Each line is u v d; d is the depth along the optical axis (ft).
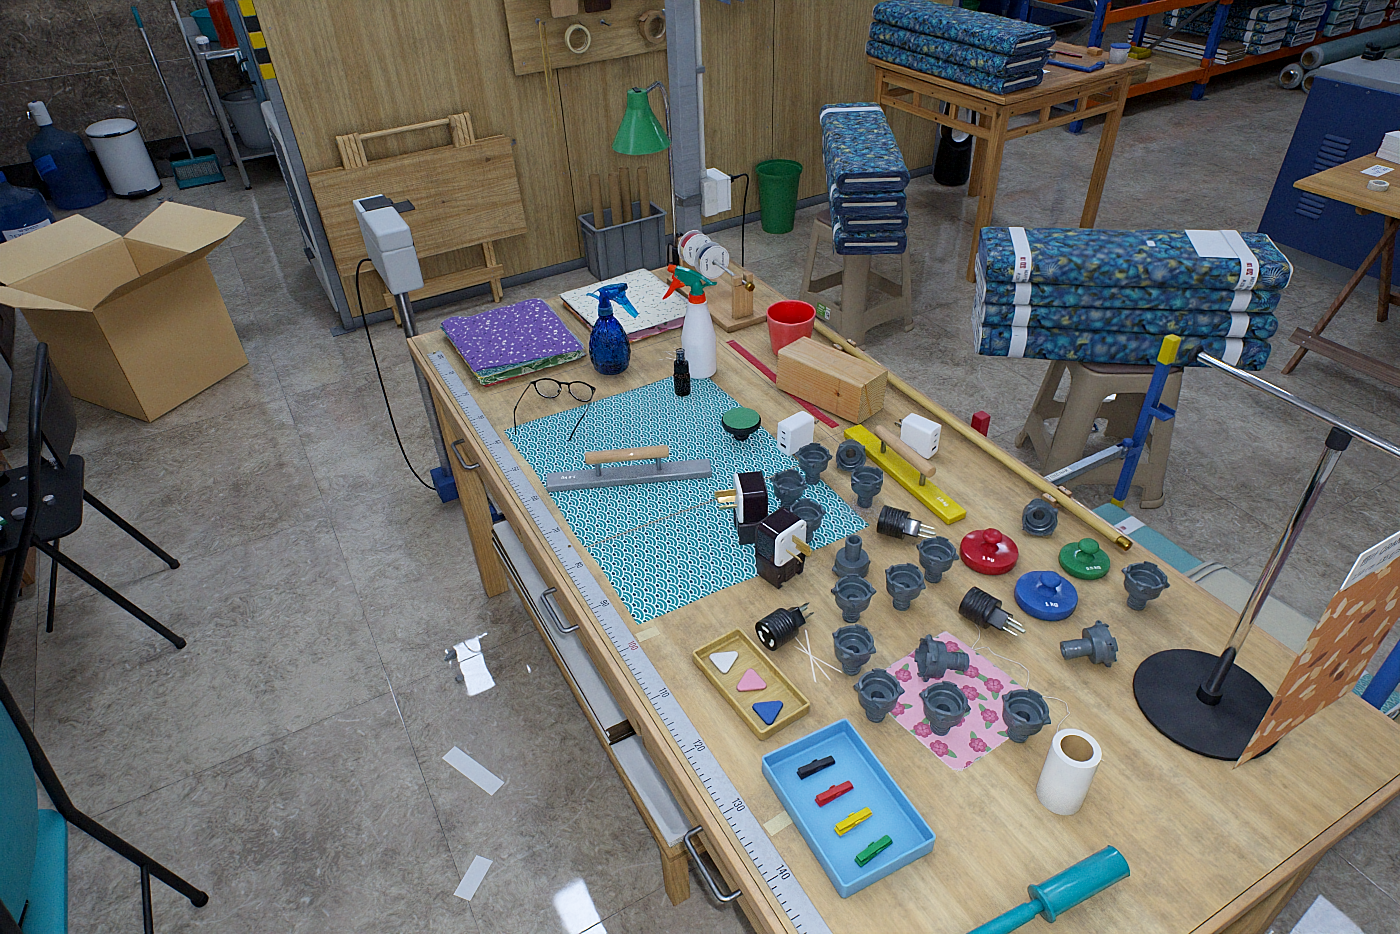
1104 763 3.757
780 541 4.396
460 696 7.407
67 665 7.839
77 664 7.844
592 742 7.008
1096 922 3.254
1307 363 10.837
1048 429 9.994
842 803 3.645
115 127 16.006
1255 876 3.366
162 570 8.740
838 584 4.343
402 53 10.897
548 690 7.420
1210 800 3.610
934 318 12.049
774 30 13.158
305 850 6.398
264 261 14.285
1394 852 6.101
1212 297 7.745
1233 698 3.947
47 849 4.866
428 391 8.564
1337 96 11.499
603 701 6.268
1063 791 3.493
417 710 7.313
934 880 3.394
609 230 12.765
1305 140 11.994
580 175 12.862
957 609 4.457
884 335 11.748
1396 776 3.677
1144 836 3.502
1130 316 7.921
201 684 7.614
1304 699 3.441
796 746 3.797
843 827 3.518
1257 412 10.095
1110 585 4.547
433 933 5.906
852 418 5.688
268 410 10.894
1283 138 16.841
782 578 4.608
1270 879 3.355
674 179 7.461
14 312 12.711
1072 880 3.233
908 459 5.120
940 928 3.256
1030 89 11.367
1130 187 15.311
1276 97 18.734
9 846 3.986
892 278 13.015
